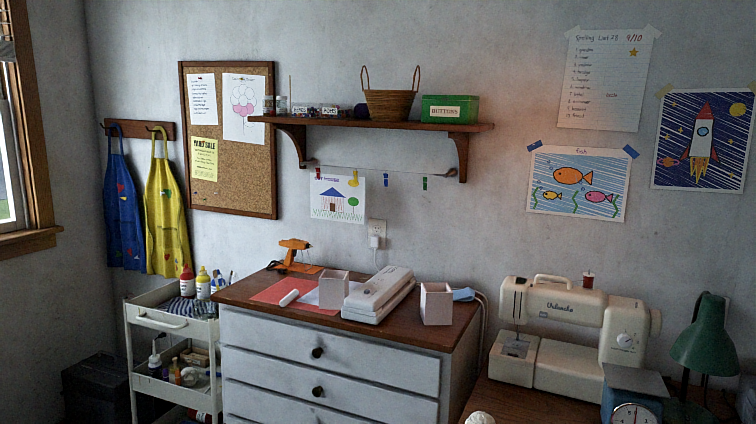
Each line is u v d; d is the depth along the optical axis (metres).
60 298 2.226
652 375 1.240
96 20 2.177
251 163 1.984
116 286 2.450
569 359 1.424
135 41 2.115
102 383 2.014
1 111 1.978
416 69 1.523
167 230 2.206
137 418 2.116
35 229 2.097
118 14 2.123
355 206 1.765
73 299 2.282
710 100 1.362
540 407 1.341
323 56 1.787
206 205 2.116
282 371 1.585
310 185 1.822
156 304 2.048
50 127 2.108
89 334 2.375
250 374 1.641
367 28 1.703
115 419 2.020
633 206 1.482
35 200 2.073
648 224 1.476
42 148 2.071
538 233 1.604
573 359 1.425
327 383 1.523
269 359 1.600
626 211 1.492
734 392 1.472
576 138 1.508
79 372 2.088
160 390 1.911
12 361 2.073
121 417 2.041
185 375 1.973
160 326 1.847
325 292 1.521
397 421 1.448
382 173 1.781
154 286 2.347
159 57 2.081
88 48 2.225
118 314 2.482
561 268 1.596
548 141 1.541
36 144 2.048
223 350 1.669
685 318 1.485
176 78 2.067
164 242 2.213
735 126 1.350
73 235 2.248
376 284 1.556
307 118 1.616
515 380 1.429
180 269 2.239
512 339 1.530
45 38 2.057
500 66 1.555
